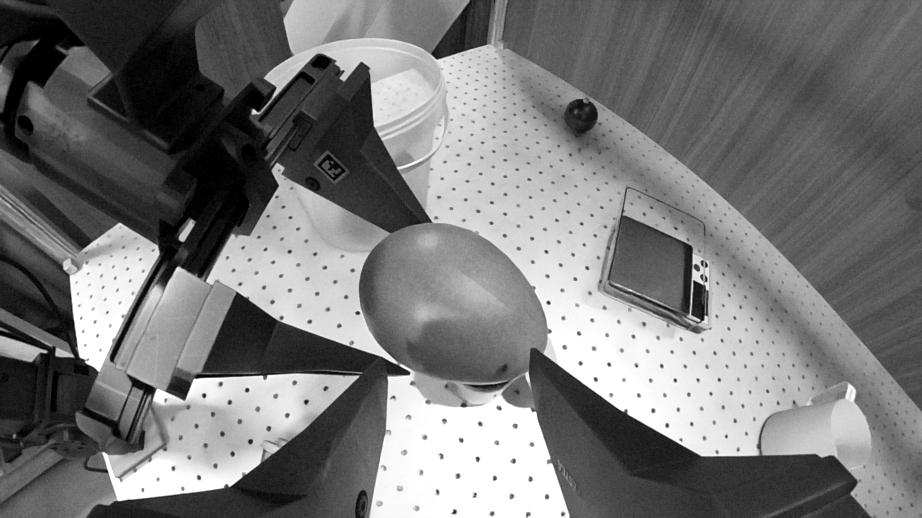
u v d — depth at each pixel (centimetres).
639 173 55.3
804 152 38.3
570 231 48.1
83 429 5.7
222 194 9.4
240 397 34.6
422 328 11.7
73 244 87.9
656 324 41.6
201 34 75.8
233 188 10.5
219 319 7.4
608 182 53.4
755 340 40.8
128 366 6.1
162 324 6.9
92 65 6.2
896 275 32.9
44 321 102.9
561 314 41.7
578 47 60.7
